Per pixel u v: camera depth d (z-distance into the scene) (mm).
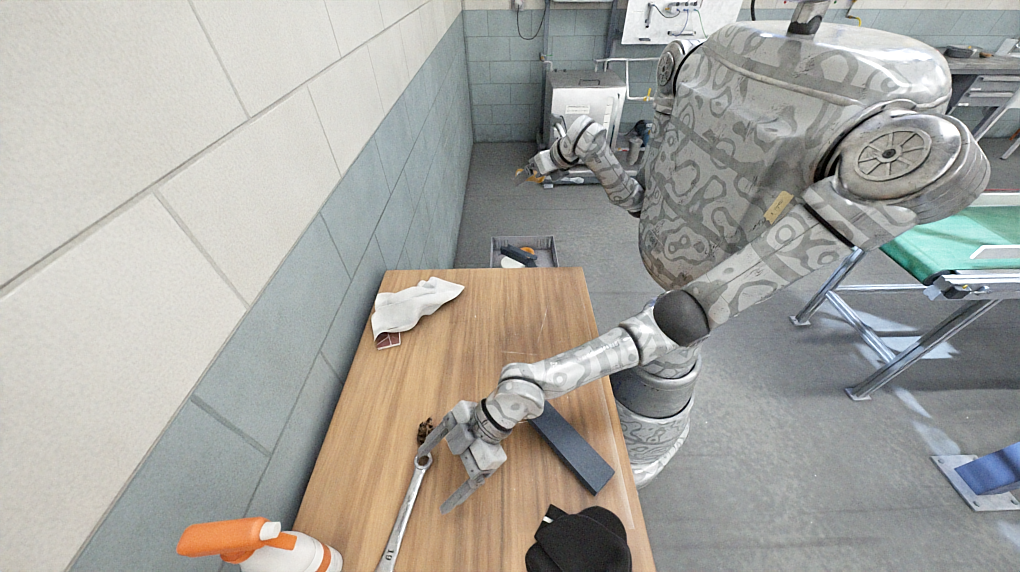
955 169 334
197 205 426
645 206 800
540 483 608
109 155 331
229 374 470
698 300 533
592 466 604
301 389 631
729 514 1325
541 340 831
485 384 748
